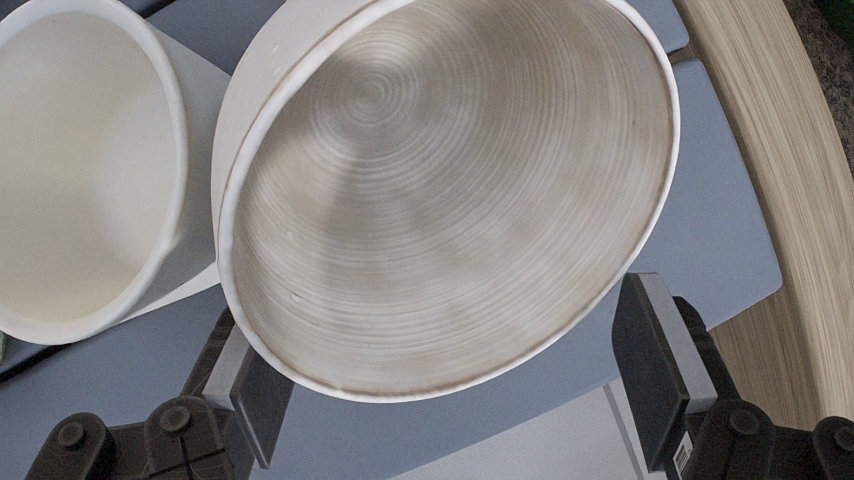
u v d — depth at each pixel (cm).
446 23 11.4
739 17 33.3
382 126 13.4
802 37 37.7
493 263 12.8
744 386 50.1
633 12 6.9
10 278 11.2
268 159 11.1
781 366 40.7
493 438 76.5
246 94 6.5
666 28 18.5
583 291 11.2
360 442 19.7
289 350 8.9
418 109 13.4
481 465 76.8
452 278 12.9
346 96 12.5
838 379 35.0
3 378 63.6
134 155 17.4
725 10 33.3
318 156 12.6
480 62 12.2
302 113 11.9
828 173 34.0
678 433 8.0
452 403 19.5
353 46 11.6
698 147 18.8
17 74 11.1
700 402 7.7
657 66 7.9
